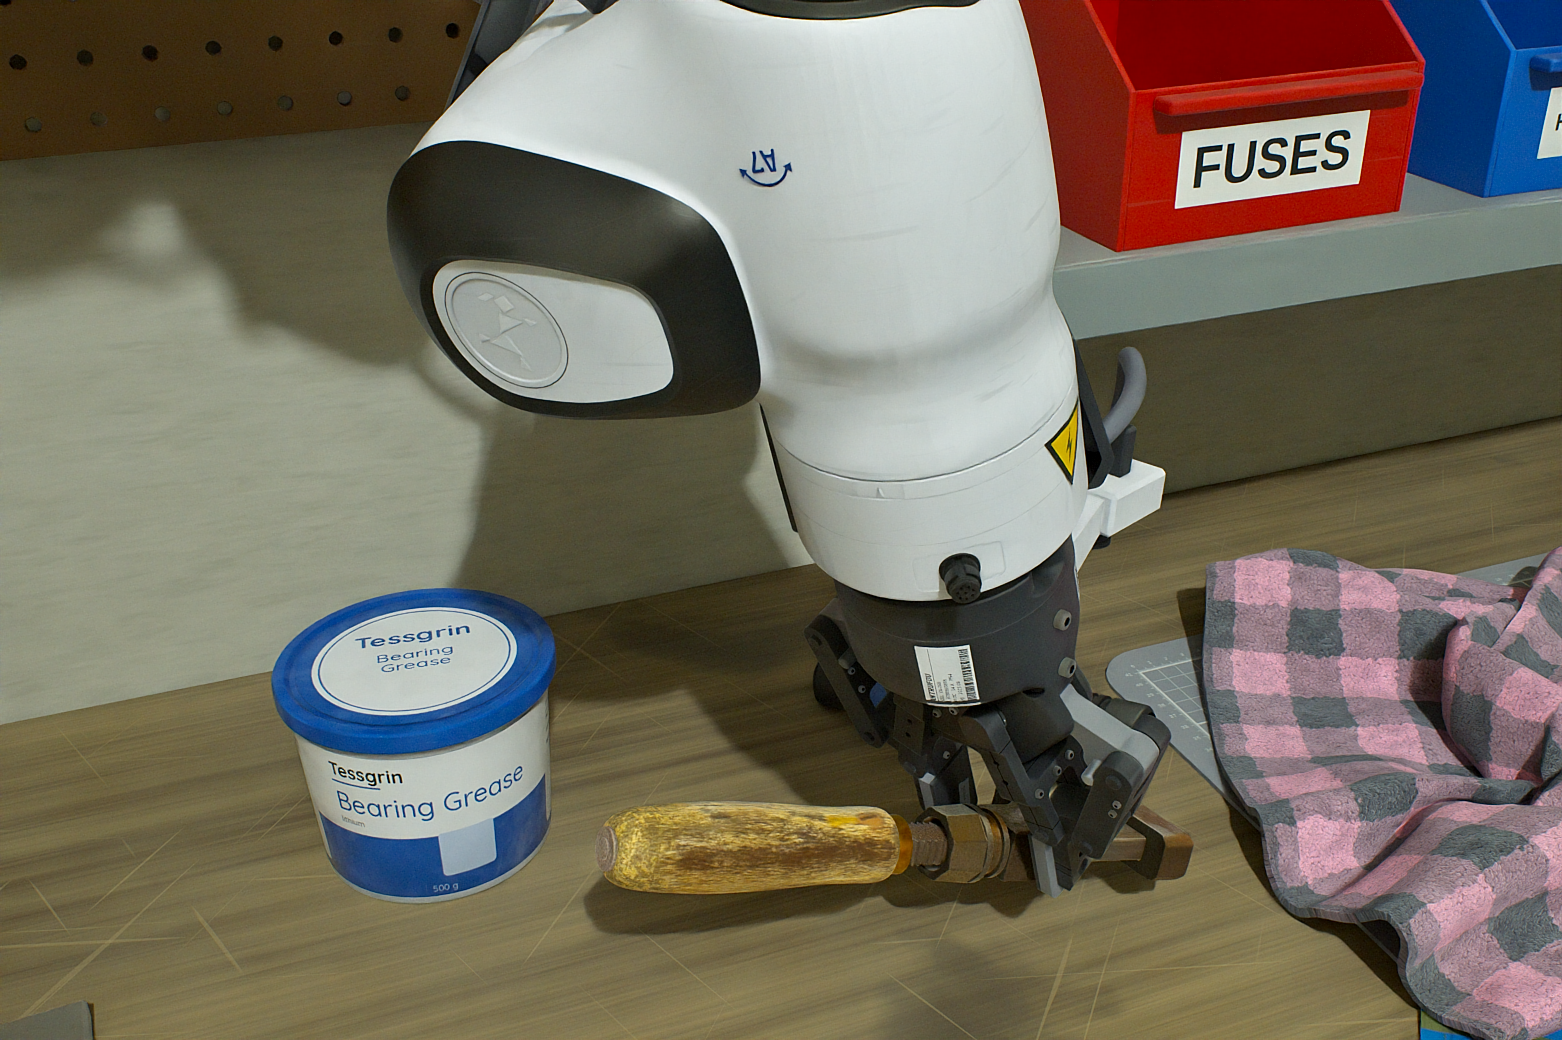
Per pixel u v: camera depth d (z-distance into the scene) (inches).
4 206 26.17
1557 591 30.39
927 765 21.72
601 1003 22.97
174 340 28.13
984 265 14.13
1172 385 37.05
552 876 25.57
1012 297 14.55
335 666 24.86
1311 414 39.09
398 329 29.56
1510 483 38.40
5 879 25.71
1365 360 38.97
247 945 24.20
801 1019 22.63
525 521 32.30
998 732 19.40
